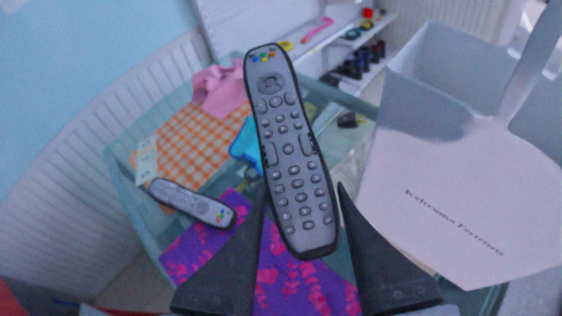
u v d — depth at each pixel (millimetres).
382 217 315
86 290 1028
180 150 536
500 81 186
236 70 666
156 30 815
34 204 636
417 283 90
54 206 734
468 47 194
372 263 107
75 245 890
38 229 675
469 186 161
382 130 201
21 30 370
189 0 846
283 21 1275
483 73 198
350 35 1551
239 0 983
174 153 533
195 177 481
